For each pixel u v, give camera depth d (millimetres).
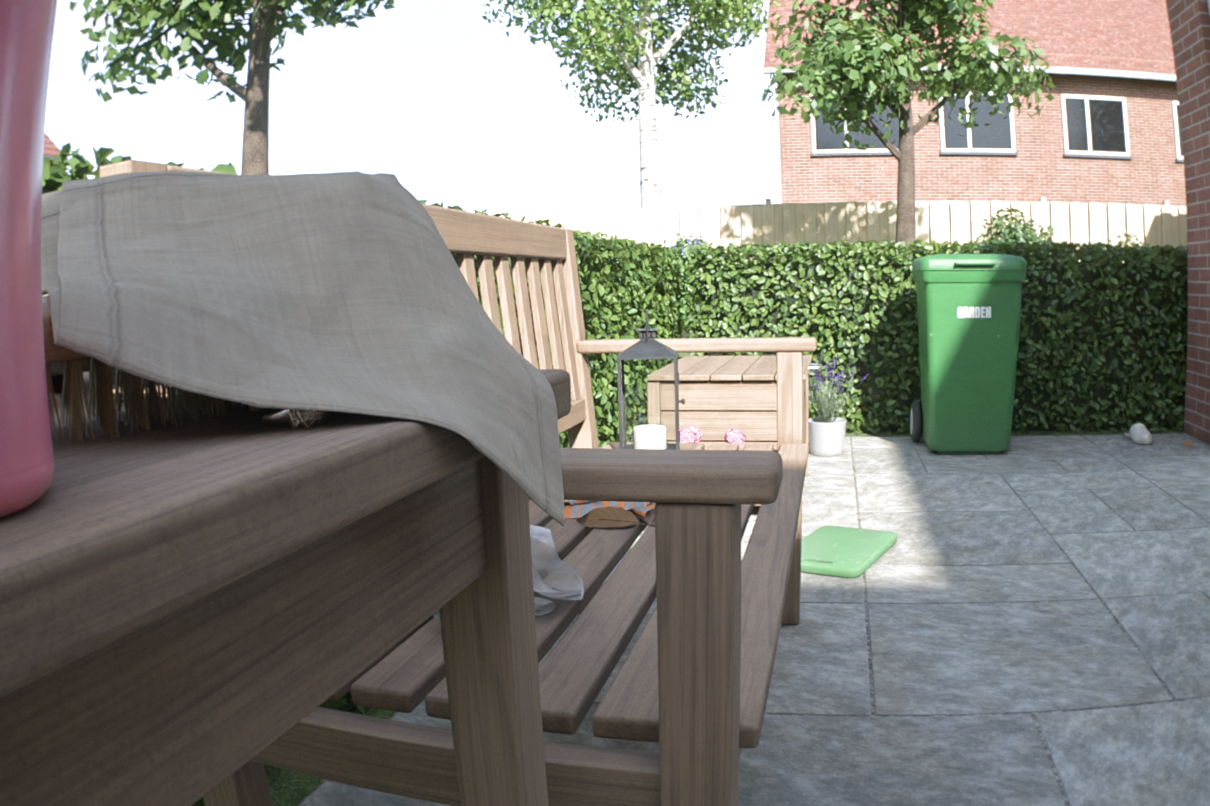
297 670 267
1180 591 1909
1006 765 1263
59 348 237
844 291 4492
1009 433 3747
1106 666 1570
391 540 337
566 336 1955
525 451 368
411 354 340
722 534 601
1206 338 3698
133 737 187
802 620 1997
